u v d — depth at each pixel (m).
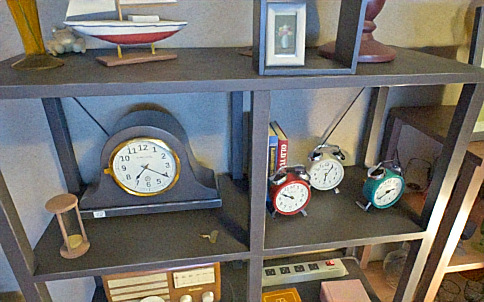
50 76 0.488
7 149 0.823
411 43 0.870
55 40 0.646
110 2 0.548
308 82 0.506
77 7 0.521
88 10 0.532
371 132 0.927
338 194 0.856
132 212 0.752
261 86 0.496
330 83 0.513
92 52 0.690
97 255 0.649
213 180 0.806
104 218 0.756
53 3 0.696
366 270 1.192
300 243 0.685
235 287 1.022
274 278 1.016
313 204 0.814
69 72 0.514
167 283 0.867
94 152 0.865
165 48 0.751
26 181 0.871
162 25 0.597
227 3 0.751
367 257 1.173
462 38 0.887
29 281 0.605
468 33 0.883
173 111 0.848
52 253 0.653
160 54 0.629
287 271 1.038
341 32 0.552
